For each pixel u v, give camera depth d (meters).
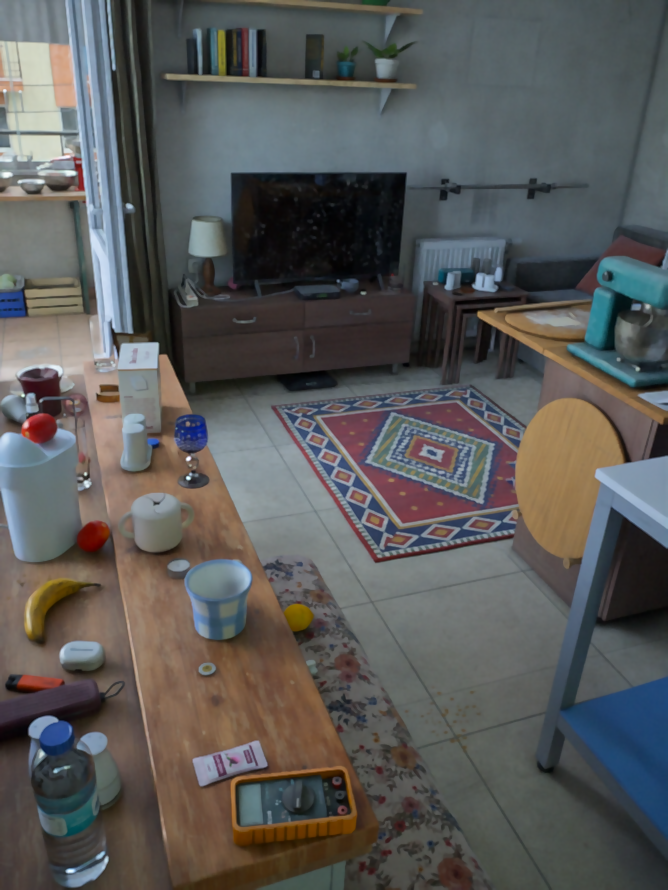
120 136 3.604
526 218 4.597
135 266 3.907
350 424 3.747
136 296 3.985
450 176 4.302
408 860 1.235
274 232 3.903
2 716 0.978
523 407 4.048
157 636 1.119
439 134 4.168
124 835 0.868
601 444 2.234
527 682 2.218
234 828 0.816
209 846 0.824
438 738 2.018
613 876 1.690
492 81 4.136
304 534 2.865
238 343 3.895
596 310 2.376
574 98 4.350
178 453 1.644
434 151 4.202
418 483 3.243
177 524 1.302
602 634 2.424
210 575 1.152
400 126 4.072
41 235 5.211
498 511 3.064
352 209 3.993
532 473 2.536
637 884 1.676
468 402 4.060
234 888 0.835
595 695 2.183
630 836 1.781
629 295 2.231
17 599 1.234
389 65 3.741
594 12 4.161
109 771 0.884
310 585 1.874
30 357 4.397
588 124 4.456
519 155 4.392
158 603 1.186
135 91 3.385
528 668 2.270
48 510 1.291
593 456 2.265
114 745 0.981
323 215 3.953
